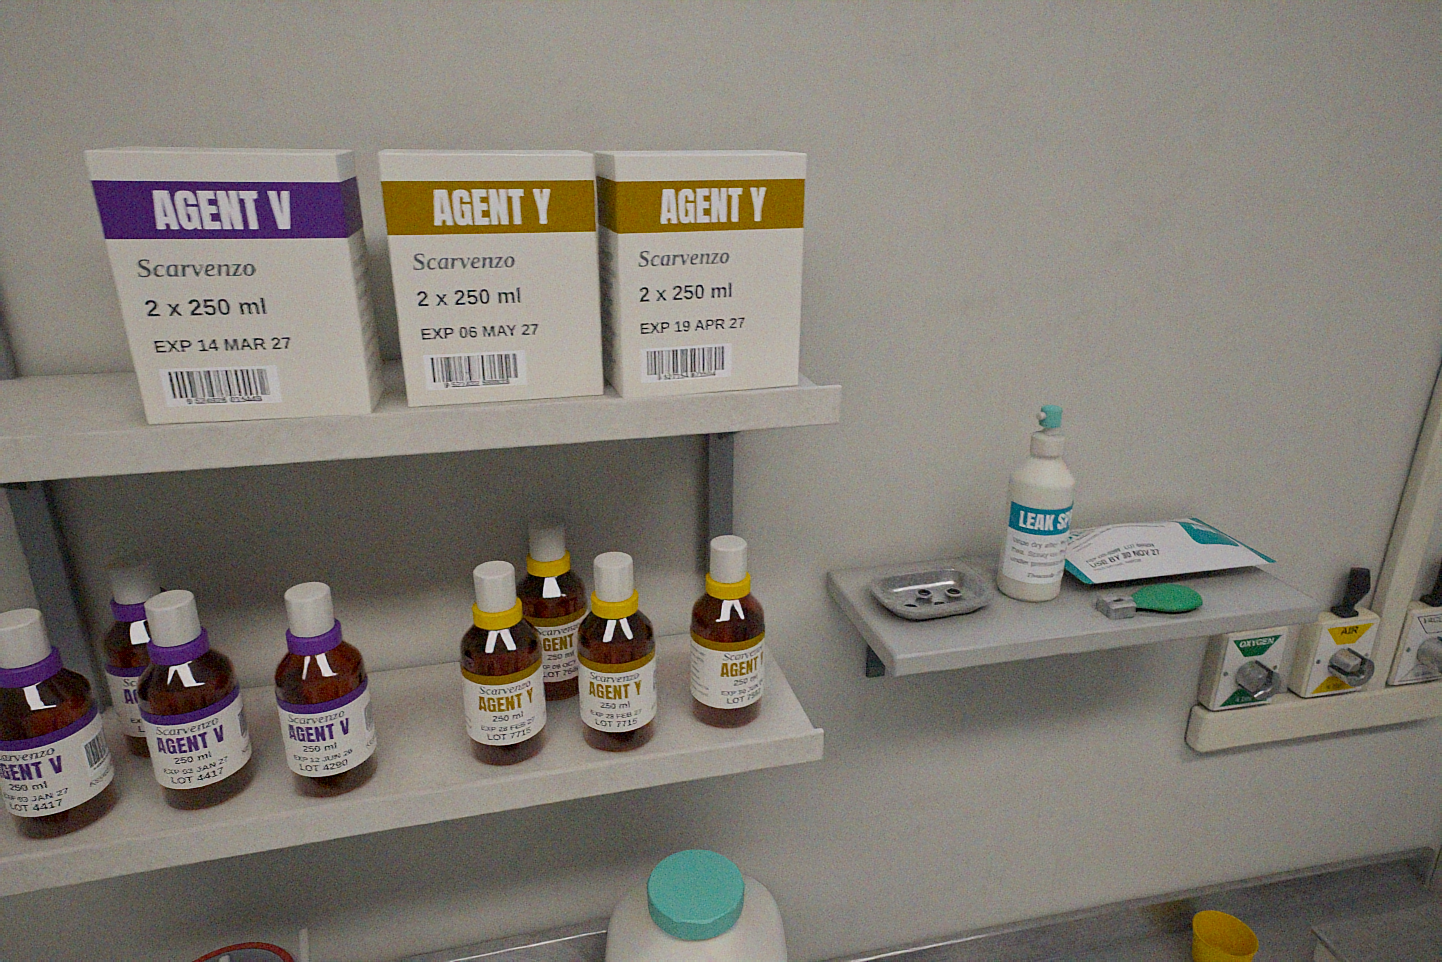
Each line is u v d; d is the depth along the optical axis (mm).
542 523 804
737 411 662
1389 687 1198
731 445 877
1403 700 1204
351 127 728
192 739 687
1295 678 1172
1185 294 956
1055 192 884
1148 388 984
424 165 611
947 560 992
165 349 607
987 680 1070
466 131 747
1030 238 894
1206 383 999
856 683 1028
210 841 680
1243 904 1293
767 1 767
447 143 747
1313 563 1124
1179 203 919
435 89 732
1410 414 1079
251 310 608
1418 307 1029
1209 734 1146
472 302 647
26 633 649
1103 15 837
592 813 1004
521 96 748
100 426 617
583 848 1016
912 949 1176
